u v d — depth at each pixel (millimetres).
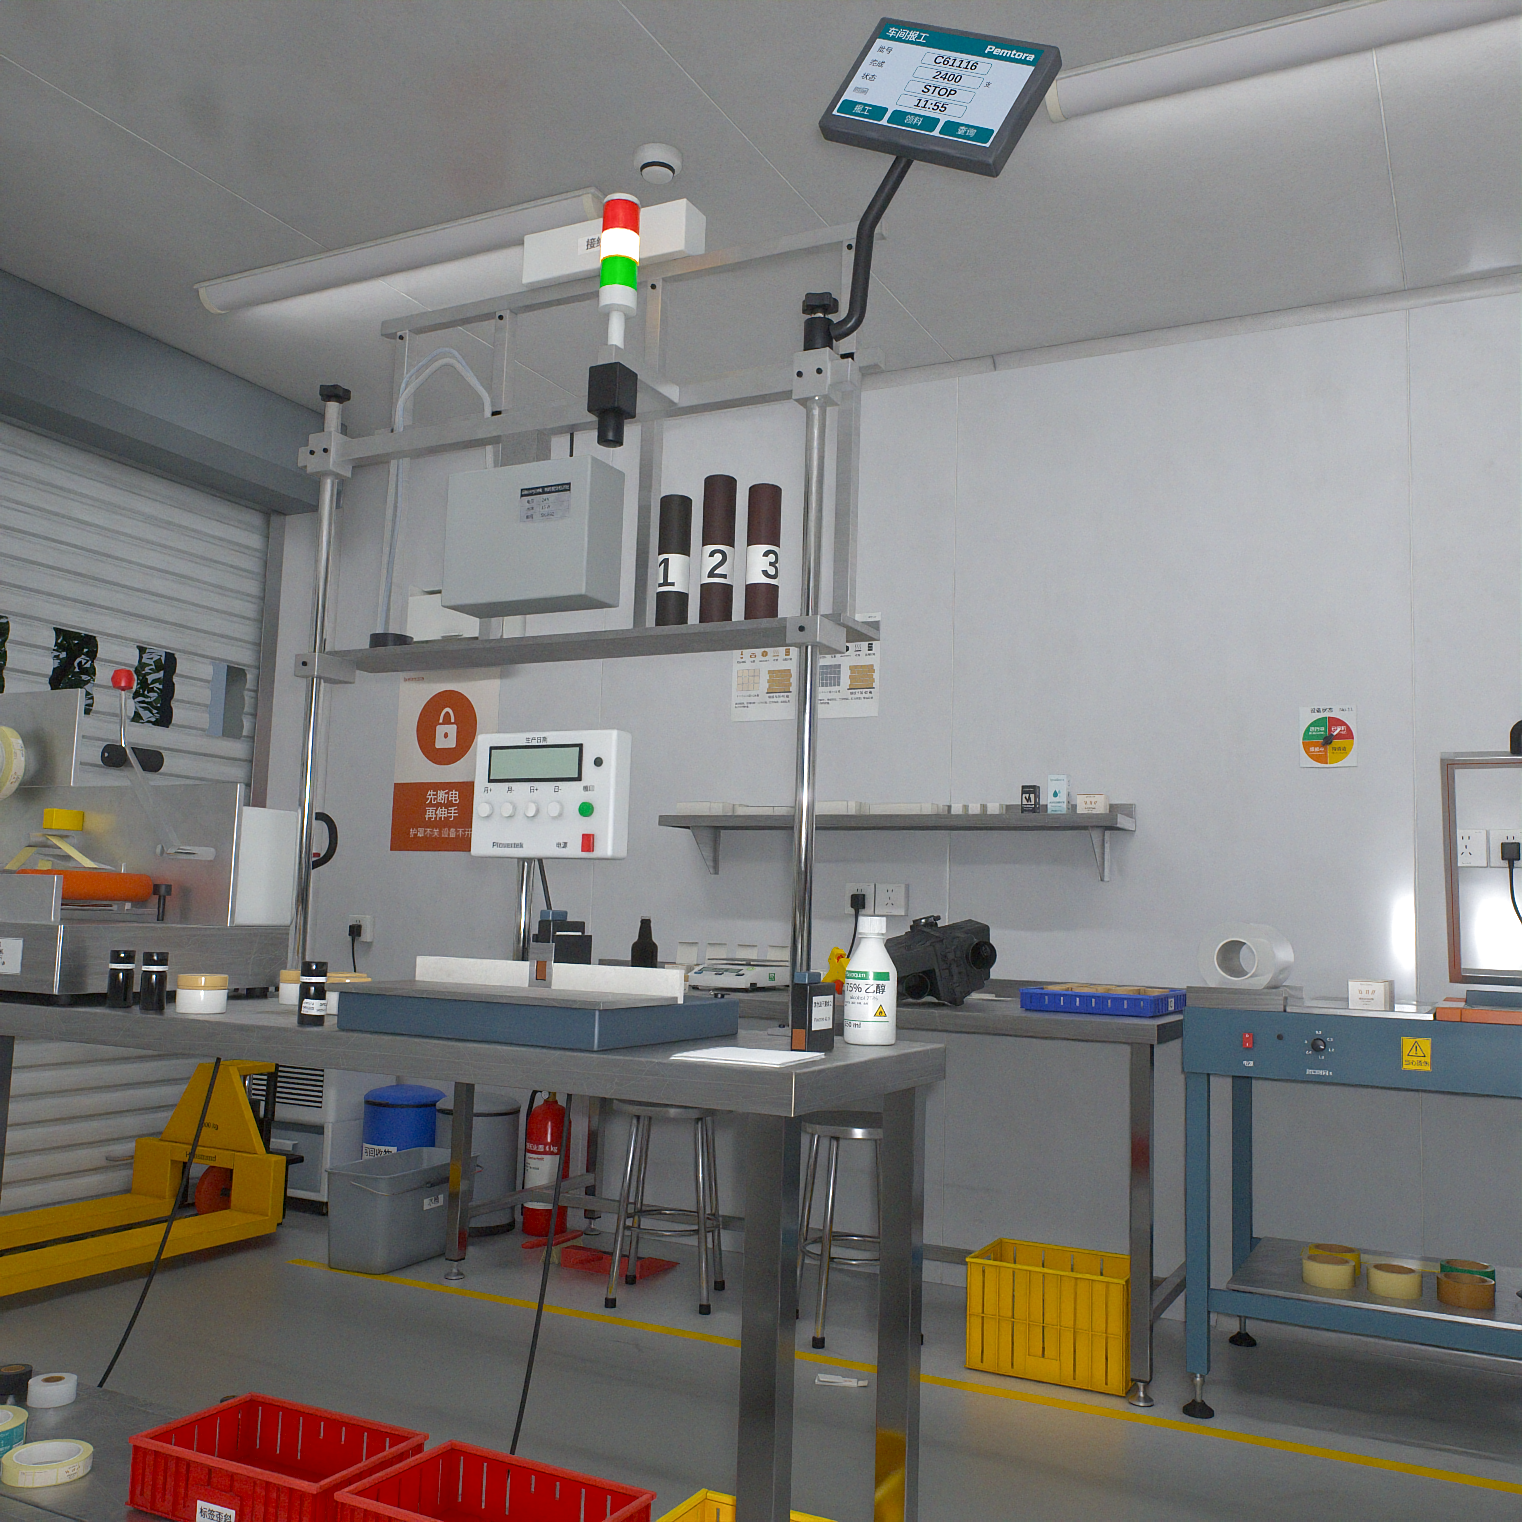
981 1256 3127
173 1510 1701
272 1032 1574
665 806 4303
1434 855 3331
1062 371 3879
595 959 4357
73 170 3106
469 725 4676
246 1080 4175
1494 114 2719
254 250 3458
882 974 1585
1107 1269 3146
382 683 4872
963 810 3731
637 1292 3563
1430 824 3342
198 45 2637
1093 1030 2944
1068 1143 3644
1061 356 3881
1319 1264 2825
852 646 4074
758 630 1812
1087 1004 3170
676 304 3686
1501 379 3377
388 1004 1529
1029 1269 2995
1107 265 3390
